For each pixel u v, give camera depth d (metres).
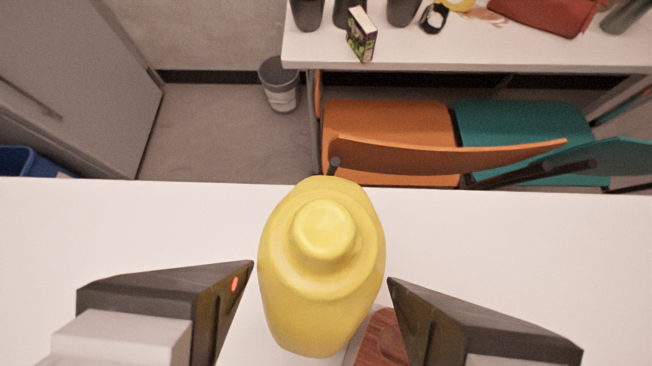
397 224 0.266
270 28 1.180
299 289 0.084
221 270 0.086
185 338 0.053
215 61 1.362
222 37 1.229
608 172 0.559
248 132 1.379
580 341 0.224
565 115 0.869
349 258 0.080
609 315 0.232
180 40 1.251
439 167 0.517
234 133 1.377
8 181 0.289
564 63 0.562
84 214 0.273
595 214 0.268
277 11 1.106
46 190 0.285
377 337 0.176
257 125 1.395
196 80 1.485
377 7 0.639
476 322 0.063
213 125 1.398
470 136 0.840
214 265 0.093
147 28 1.198
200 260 0.254
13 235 0.266
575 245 0.256
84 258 0.256
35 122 0.804
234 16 1.132
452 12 0.629
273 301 0.105
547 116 0.873
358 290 0.099
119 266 0.253
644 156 0.454
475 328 0.059
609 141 0.428
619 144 0.429
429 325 0.073
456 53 0.576
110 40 1.074
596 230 0.261
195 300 0.057
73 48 0.917
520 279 0.244
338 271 0.084
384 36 0.599
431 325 0.073
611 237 0.258
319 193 0.097
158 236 0.264
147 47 1.294
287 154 1.324
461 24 0.612
